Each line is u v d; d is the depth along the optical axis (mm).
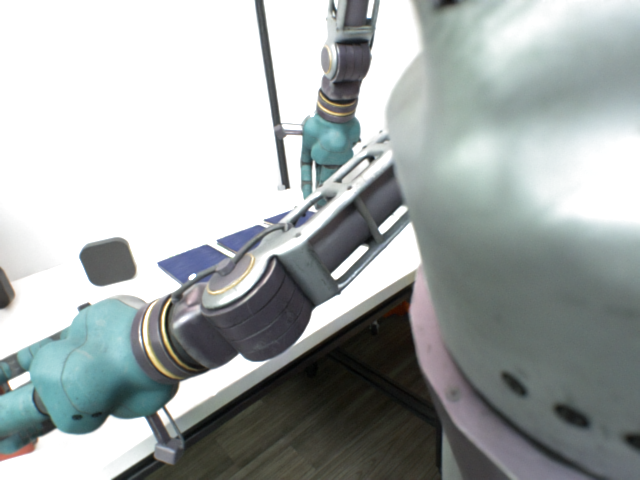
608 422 100
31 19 924
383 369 1778
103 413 393
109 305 413
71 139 1026
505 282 91
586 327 84
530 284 86
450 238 97
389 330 2012
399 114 121
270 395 1706
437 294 136
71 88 1001
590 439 108
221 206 1342
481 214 84
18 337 796
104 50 1027
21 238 1008
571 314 84
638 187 69
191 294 385
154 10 1078
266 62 1306
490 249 88
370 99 1083
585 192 72
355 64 773
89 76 1019
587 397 99
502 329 105
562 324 88
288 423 1570
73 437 567
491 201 81
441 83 85
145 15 1067
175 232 1196
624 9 64
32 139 976
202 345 376
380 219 412
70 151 1031
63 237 1066
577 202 72
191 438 617
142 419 583
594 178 71
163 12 1093
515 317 97
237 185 1362
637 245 67
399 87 140
